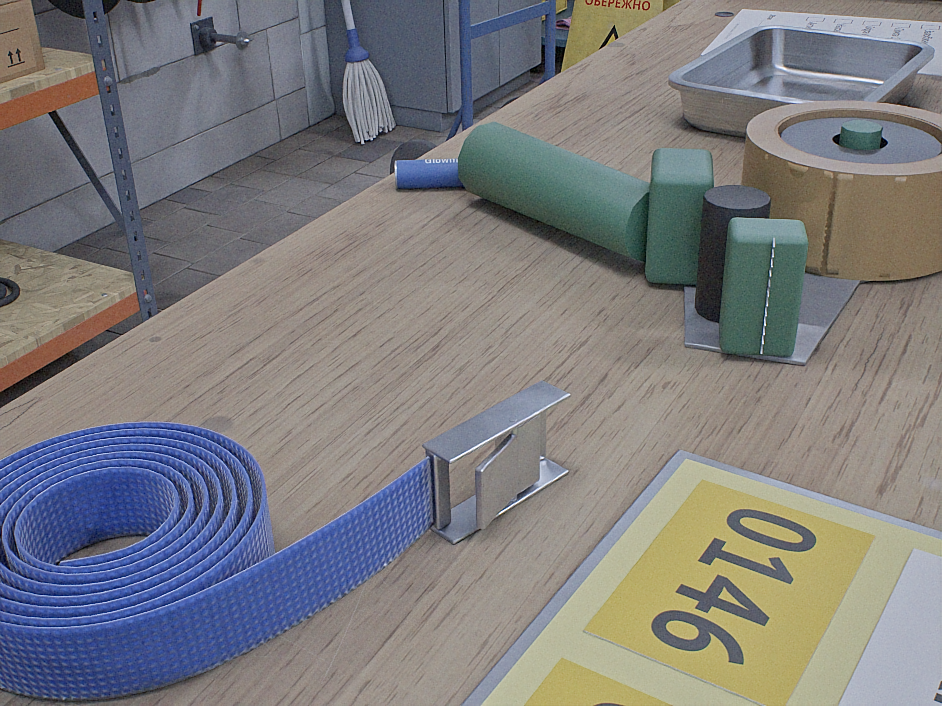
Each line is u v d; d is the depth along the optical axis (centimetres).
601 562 33.2
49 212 259.2
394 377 43.3
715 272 45.1
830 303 47.3
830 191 47.8
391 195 59.5
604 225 49.8
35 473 34.0
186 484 33.2
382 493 32.3
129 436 35.8
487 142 55.8
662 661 29.6
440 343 45.5
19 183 250.1
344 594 32.2
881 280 49.1
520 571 33.4
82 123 261.9
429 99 327.5
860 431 39.4
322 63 336.7
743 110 64.5
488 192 56.0
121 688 29.2
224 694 29.5
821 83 74.4
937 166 47.5
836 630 30.5
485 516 34.2
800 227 41.8
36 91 185.3
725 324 43.1
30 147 250.5
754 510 35.0
